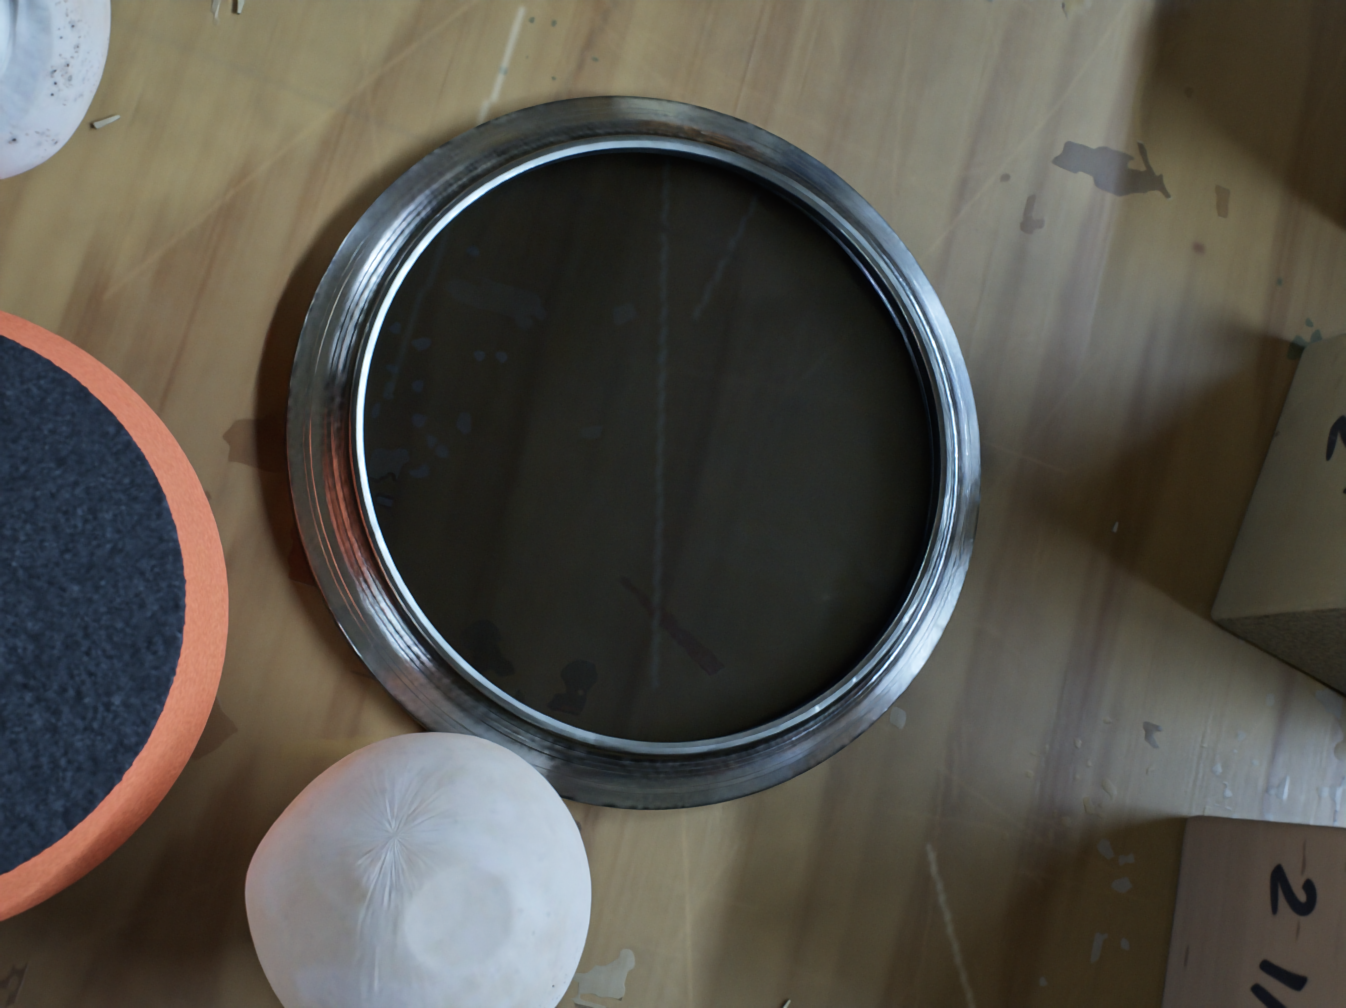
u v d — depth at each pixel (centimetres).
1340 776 31.0
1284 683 30.8
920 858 28.0
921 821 28.1
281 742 24.9
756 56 28.9
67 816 21.1
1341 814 30.9
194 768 24.5
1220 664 30.4
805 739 27.1
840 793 27.7
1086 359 30.3
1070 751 29.2
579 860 22.3
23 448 21.4
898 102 29.7
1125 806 29.4
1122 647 29.8
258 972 24.4
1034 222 30.3
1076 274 30.5
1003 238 30.1
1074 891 28.9
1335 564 27.7
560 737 25.5
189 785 24.4
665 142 27.2
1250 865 27.7
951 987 27.9
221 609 23.4
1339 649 28.9
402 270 25.5
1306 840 26.6
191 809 24.4
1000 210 30.1
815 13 29.4
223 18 26.0
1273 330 31.8
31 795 21.0
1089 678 29.5
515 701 25.2
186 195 25.5
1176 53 31.8
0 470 21.3
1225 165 31.9
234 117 25.9
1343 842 25.8
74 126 23.0
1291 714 30.8
